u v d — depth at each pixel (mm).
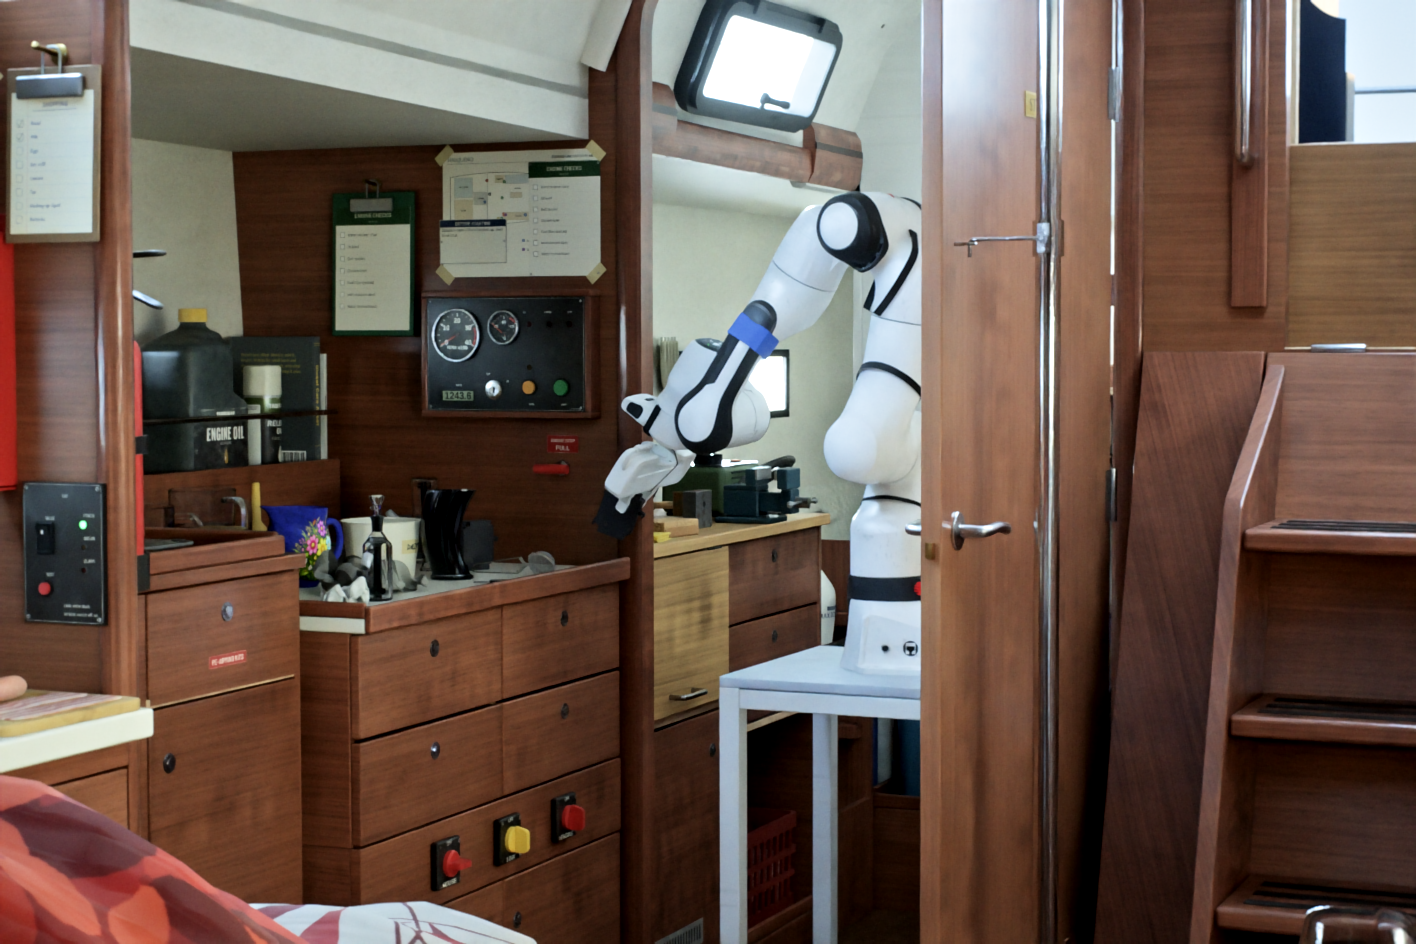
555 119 4148
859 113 5434
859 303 5467
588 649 4141
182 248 4399
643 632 4264
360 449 4469
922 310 3135
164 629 3209
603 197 4258
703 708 4681
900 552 3840
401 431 4435
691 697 4498
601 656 4186
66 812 1378
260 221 4529
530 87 4063
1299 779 3625
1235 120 3770
